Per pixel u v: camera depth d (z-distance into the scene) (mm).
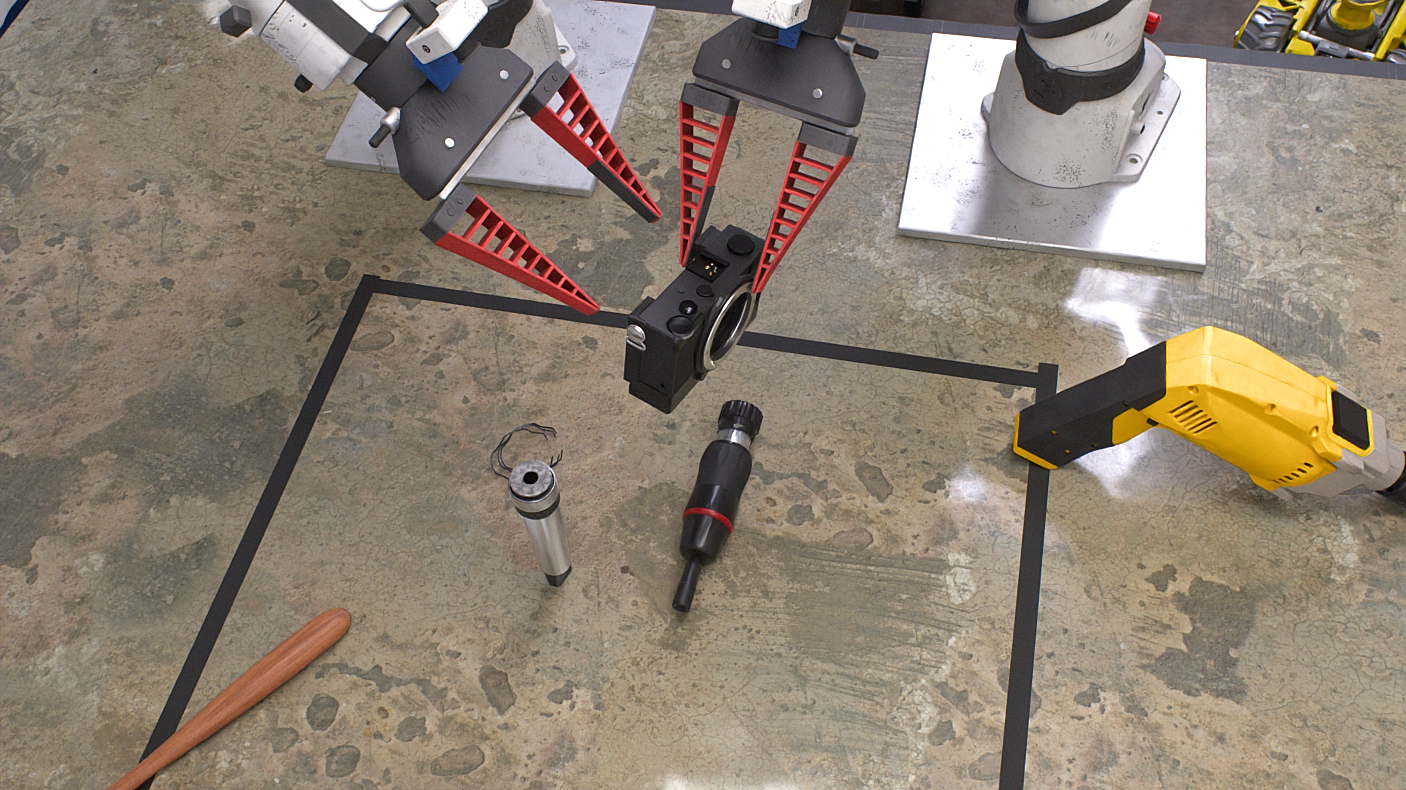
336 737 1088
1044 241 1335
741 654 1111
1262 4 2479
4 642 1154
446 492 1218
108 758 1088
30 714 1114
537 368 1294
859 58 1526
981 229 1349
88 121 1534
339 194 1445
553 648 1123
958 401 1246
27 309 1373
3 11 1648
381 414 1273
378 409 1276
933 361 1274
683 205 888
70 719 1110
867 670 1097
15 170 1493
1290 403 1057
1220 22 2593
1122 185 1373
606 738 1075
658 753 1066
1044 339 1282
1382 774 1026
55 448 1270
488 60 820
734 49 844
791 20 774
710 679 1100
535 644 1126
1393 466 1105
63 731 1104
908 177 1395
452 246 805
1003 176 1389
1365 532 1145
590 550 1175
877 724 1070
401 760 1074
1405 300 1286
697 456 1226
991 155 1407
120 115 1537
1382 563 1128
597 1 1588
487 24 1384
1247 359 1063
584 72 1516
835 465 1213
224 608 1161
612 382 1280
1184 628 1103
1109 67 1269
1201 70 1465
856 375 1269
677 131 1473
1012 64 1356
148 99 1550
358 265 1384
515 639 1130
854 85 831
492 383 1287
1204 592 1121
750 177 1427
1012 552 1152
